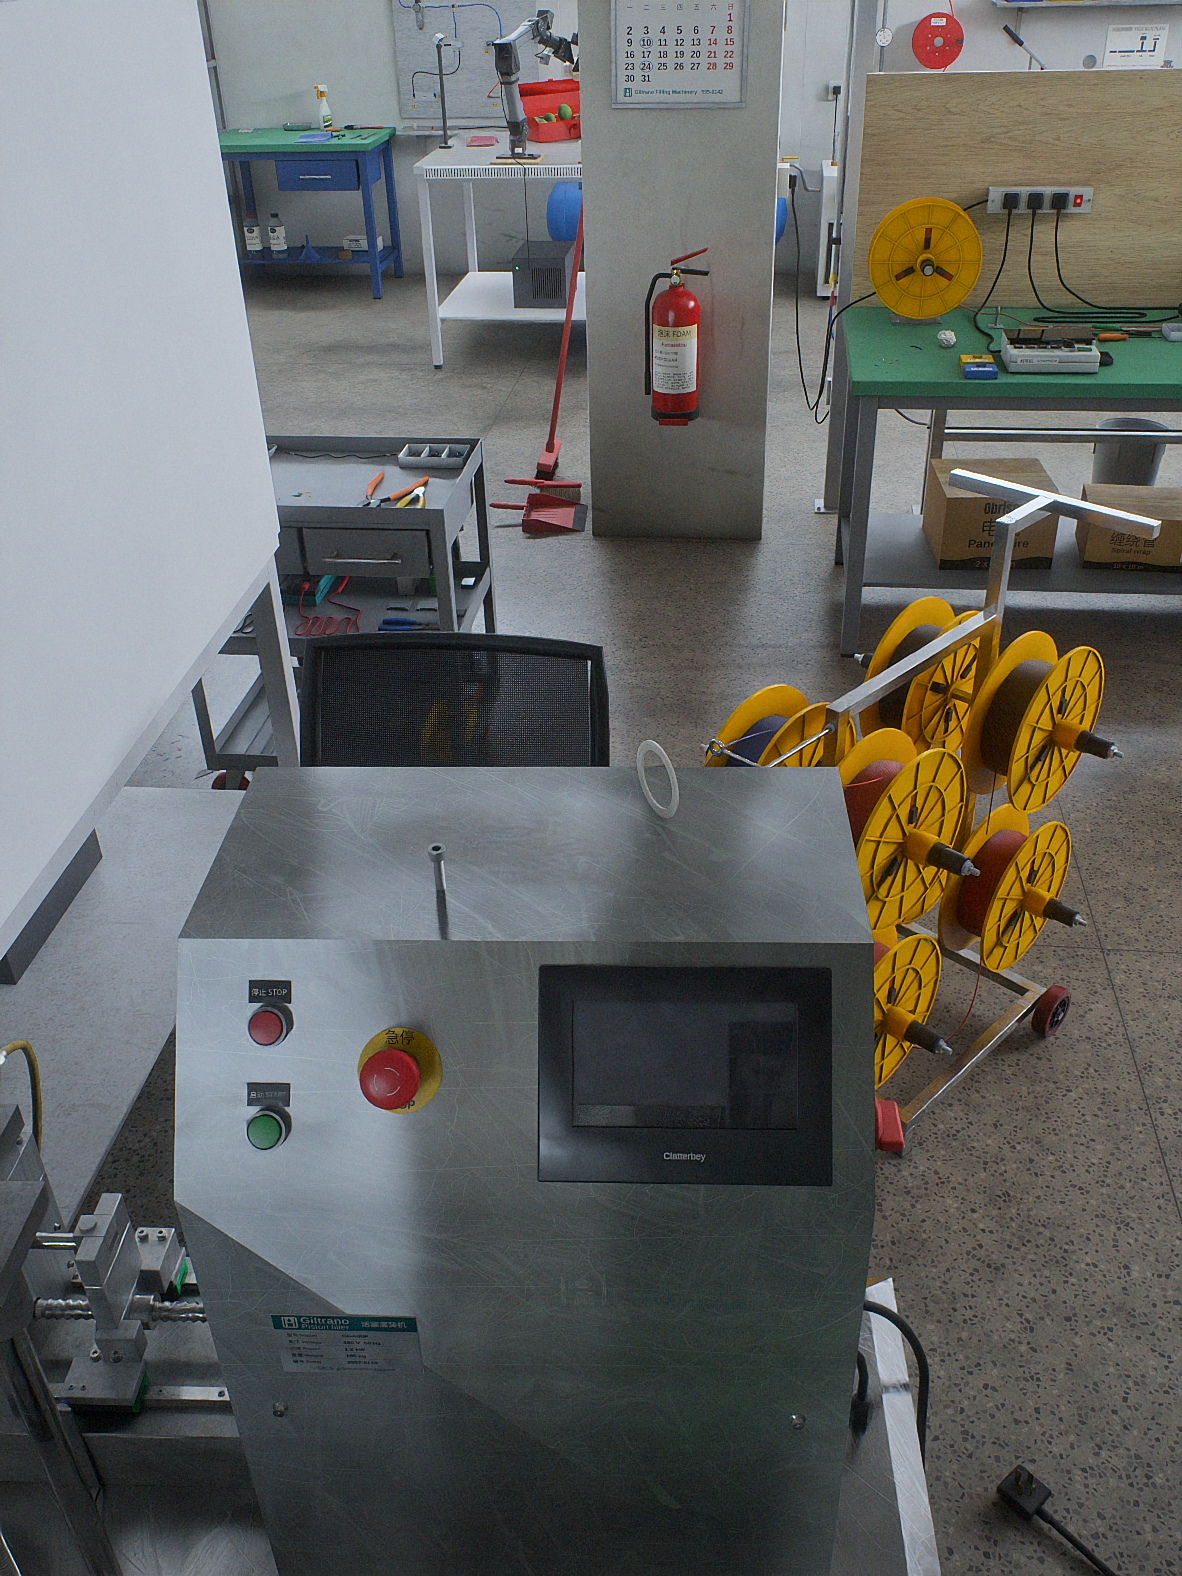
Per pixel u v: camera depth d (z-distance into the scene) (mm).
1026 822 2634
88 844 2730
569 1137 954
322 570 2934
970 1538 1830
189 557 2224
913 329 3875
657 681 3850
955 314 3999
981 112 3782
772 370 6324
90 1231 1323
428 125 7700
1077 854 3112
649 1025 957
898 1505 1343
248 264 8200
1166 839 3151
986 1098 2493
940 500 3973
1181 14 6988
